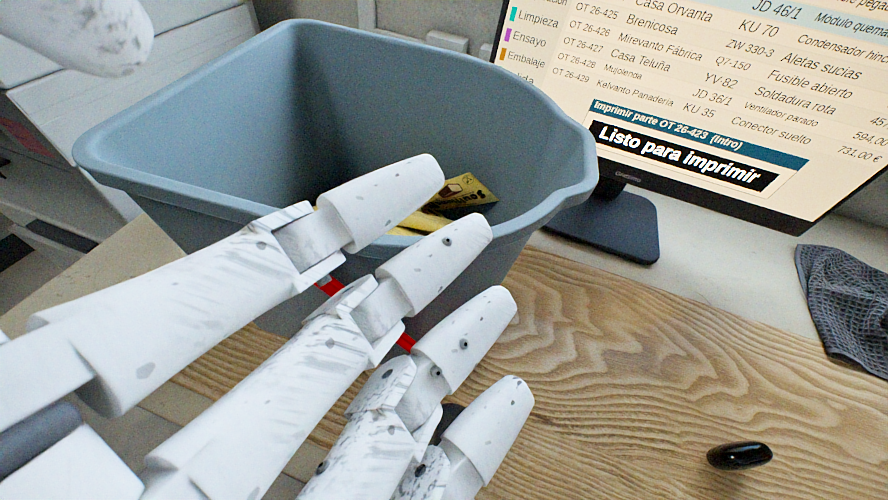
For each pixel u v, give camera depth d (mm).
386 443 59
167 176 274
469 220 87
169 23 571
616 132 491
